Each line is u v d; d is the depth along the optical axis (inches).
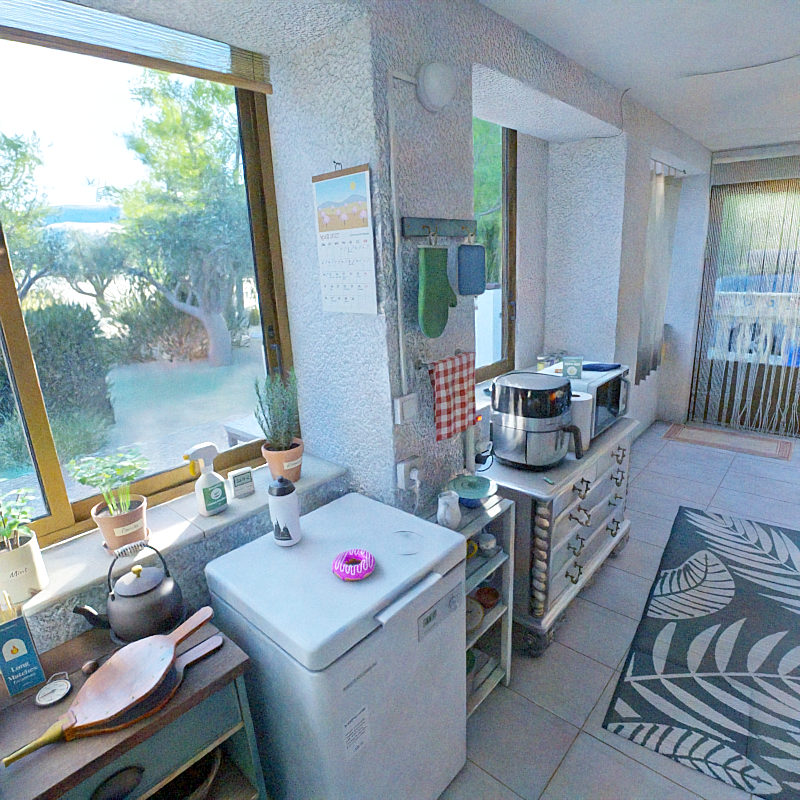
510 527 64.89
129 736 33.04
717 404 168.76
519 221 104.52
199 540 51.27
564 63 74.78
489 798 56.98
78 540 49.41
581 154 104.65
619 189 101.35
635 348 121.33
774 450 149.65
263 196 61.47
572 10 60.09
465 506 63.72
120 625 40.15
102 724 33.18
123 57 44.12
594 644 79.53
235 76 52.32
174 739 36.72
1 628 35.18
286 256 63.09
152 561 47.77
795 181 140.09
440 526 53.54
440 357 62.36
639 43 70.49
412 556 48.28
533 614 74.83
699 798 55.09
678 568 97.00
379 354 55.87
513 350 112.02
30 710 35.11
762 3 58.21
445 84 51.06
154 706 34.88
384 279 52.90
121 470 43.85
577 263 110.98
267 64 54.97
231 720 40.53
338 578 45.41
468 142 59.96
